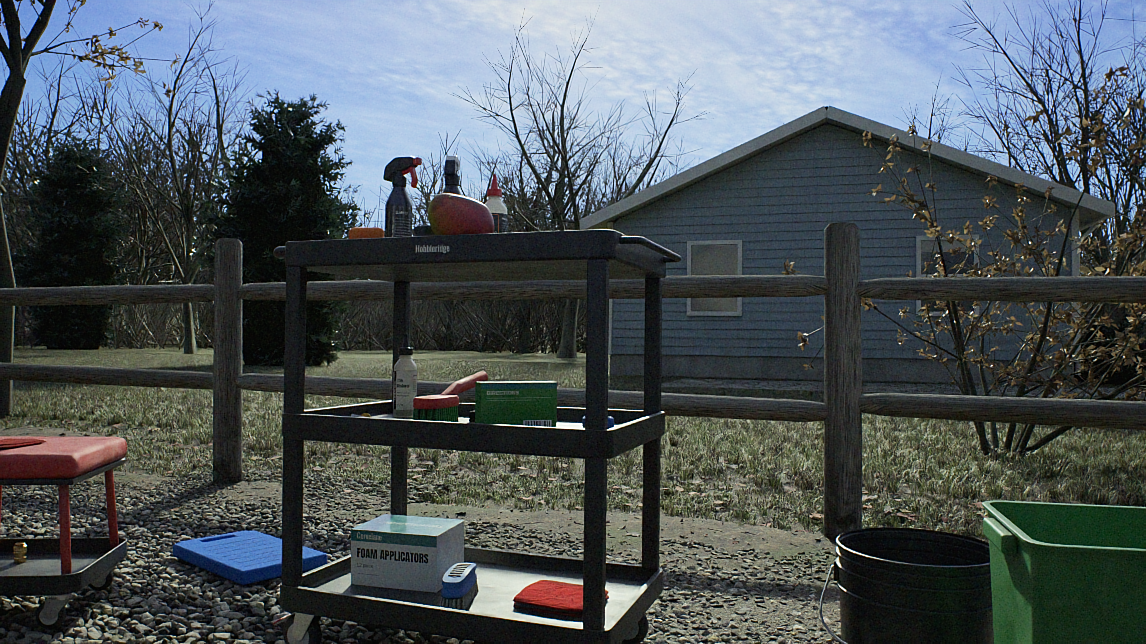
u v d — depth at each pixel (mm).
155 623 1867
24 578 1735
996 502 1045
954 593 1232
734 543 2710
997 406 2635
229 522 2913
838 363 2795
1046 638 822
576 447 1415
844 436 2776
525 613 1570
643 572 1805
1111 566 800
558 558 1874
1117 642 799
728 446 5276
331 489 3589
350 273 1778
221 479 3675
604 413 1406
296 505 1618
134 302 3941
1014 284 2631
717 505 3427
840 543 1371
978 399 2669
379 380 3451
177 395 8655
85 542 2083
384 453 4844
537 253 1449
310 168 19614
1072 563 810
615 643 1434
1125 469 4344
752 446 5179
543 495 3721
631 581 1793
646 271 1647
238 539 2474
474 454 4536
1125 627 797
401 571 1711
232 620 1889
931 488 3748
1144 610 792
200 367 17684
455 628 1485
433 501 3501
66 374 4052
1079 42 29297
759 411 2898
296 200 18362
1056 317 4577
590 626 1400
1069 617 811
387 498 3413
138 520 2914
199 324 49410
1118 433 5895
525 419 1613
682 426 6335
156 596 2066
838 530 2773
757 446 5068
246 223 18555
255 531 2585
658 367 1789
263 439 5373
